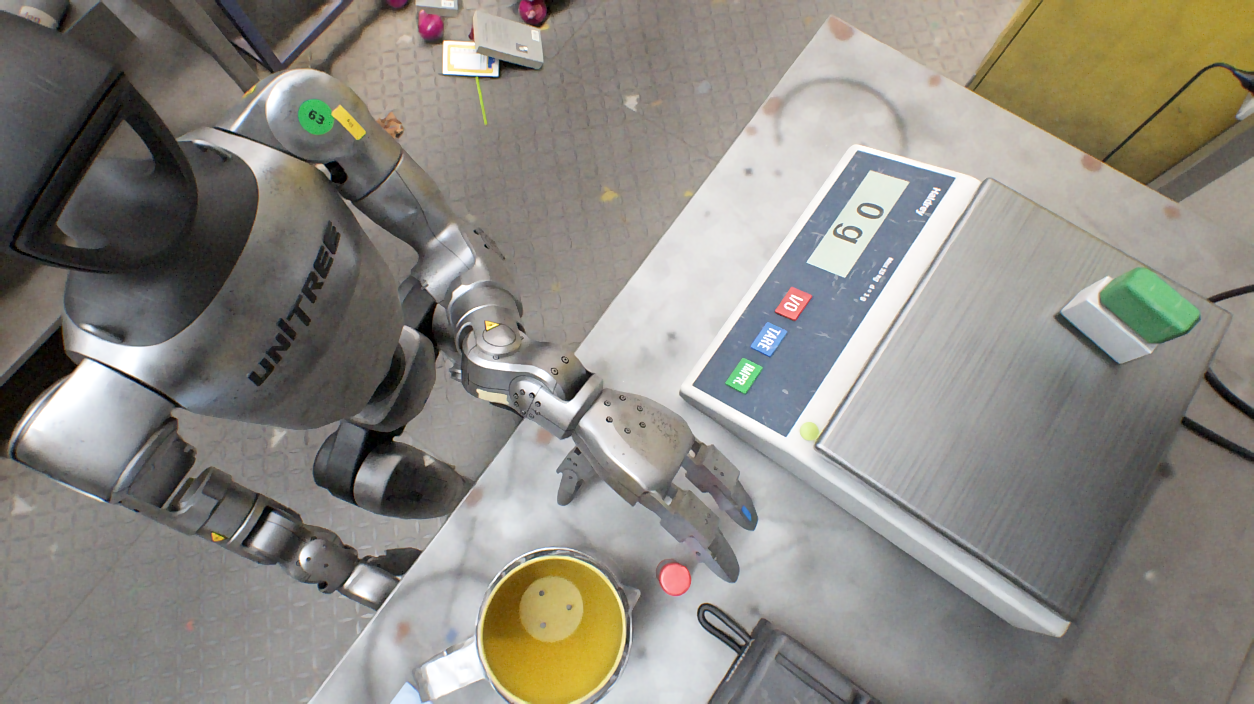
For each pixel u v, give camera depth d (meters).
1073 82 1.440
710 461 0.552
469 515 0.641
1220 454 0.642
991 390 0.552
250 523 0.673
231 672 1.439
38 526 1.530
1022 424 0.544
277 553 0.688
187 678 1.438
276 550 0.687
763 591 0.617
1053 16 1.351
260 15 1.900
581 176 1.743
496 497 0.645
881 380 0.556
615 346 0.683
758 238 0.712
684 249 0.710
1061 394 0.550
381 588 0.738
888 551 0.625
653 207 1.715
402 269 1.683
